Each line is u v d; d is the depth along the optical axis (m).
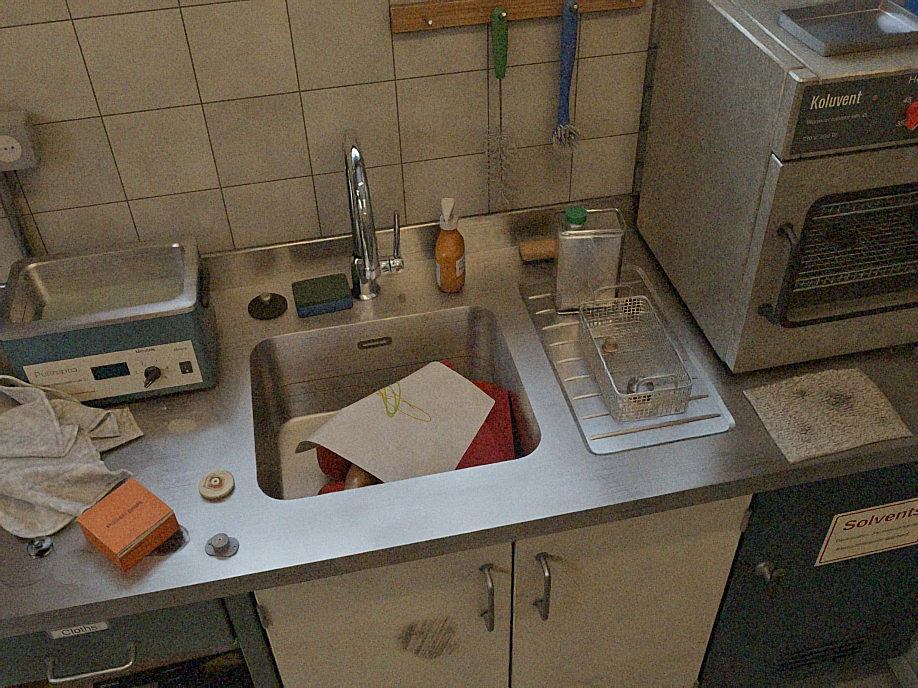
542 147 1.566
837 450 1.287
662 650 1.592
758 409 1.351
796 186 1.174
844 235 1.444
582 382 1.416
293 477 1.524
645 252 1.660
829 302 1.461
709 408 1.368
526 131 1.539
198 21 1.304
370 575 1.263
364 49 1.385
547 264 1.639
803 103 1.091
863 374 1.401
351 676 1.427
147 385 1.349
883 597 1.655
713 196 1.348
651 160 1.565
